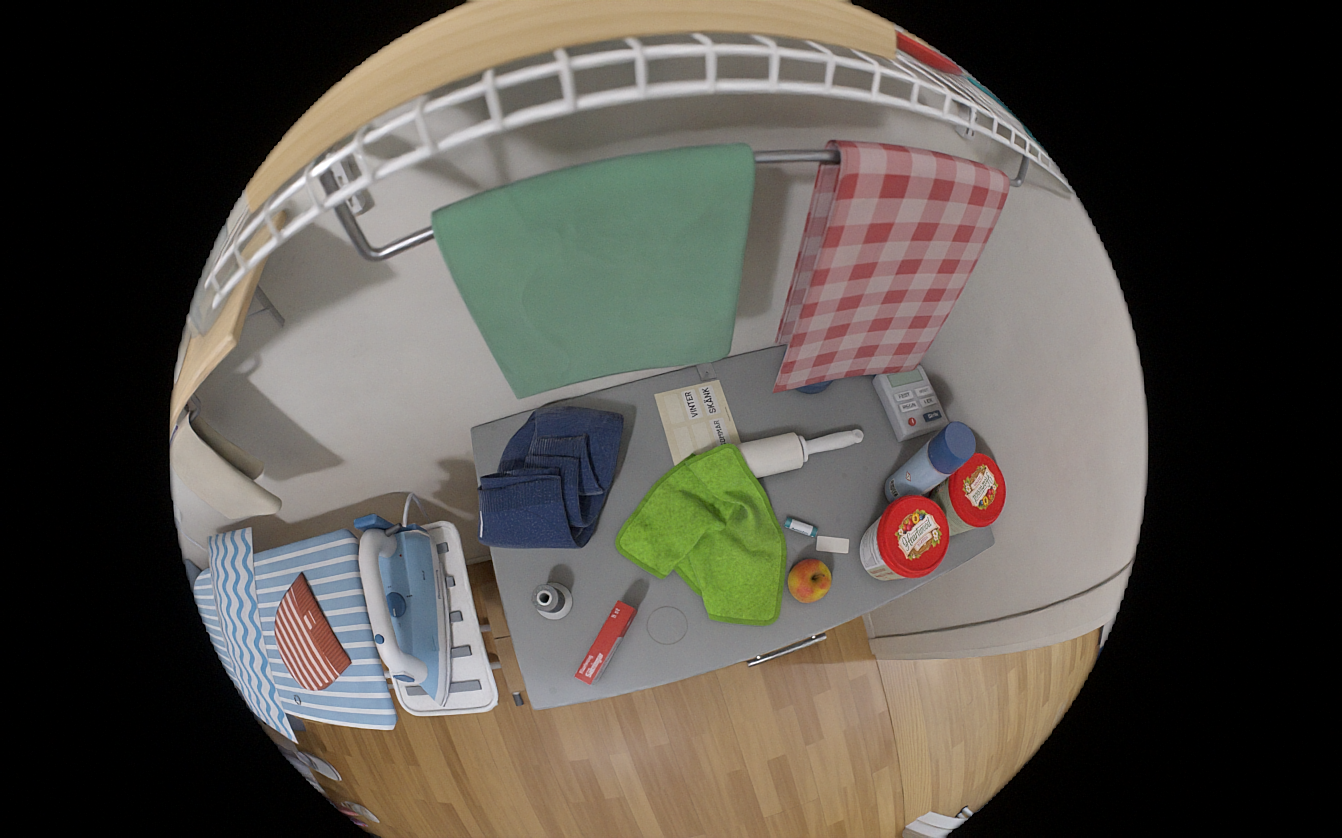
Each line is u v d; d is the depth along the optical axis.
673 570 0.677
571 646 0.638
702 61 0.305
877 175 0.283
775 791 1.204
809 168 0.460
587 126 0.355
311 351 0.475
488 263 0.281
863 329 0.495
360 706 0.567
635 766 1.267
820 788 1.192
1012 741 1.099
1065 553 0.497
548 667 0.626
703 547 0.673
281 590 0.639
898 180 0.289
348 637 0.615
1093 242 0.260
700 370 0.793
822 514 0.699
